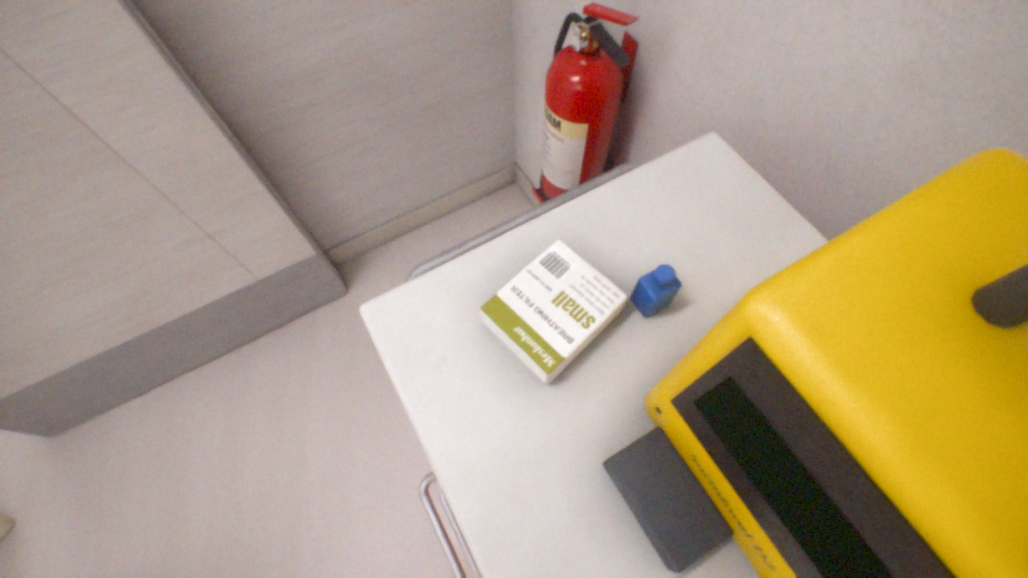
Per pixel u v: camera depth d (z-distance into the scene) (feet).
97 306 3.656
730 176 1.948
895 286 0.775
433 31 3.789
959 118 1.575
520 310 1.563
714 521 1.290
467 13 3.818
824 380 0.723
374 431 4.623
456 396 1.552
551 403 1.537
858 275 0.785
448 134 4.774
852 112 1.878
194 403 4.770
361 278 5.392
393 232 5.495
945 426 0.674
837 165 2.040
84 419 4.636
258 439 4.603
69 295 3.450
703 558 1.335
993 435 0.668
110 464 4.517
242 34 3.098
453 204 5.666
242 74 3.295
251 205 3.653
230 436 4.620
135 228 3.299
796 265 0.820
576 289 1.595
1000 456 0.655
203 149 3.102
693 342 1.625
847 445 0.719
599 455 1.463
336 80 3.691
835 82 1.883
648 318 1.668
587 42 2.621
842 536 0.826
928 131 1.673
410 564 4.110
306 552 4.162
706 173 1.956
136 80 2.596
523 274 1.624
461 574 1.523
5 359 3.604
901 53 1.636
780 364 0.772
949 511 0.635
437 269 1.770
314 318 5.175
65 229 3.048
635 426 1.501
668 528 1.284
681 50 2.529
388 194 5.014
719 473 1.191
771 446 0.896
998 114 1.480
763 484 0.993
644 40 2.747
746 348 0.825
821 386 0.725
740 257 1.774
